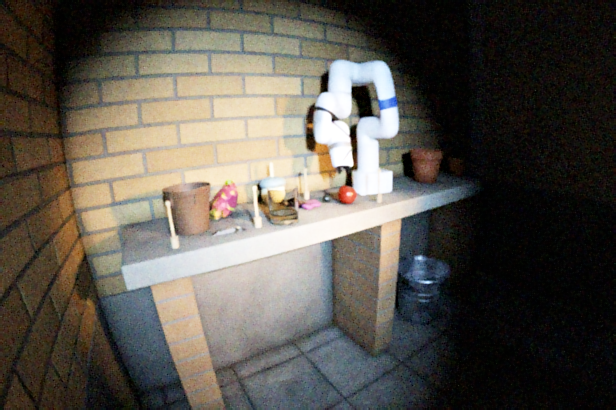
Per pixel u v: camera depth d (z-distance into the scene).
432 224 1.638
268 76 0.969
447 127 1.580
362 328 1.165
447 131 1.592
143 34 0.721
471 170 1.751
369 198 1.010
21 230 0.360
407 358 1.100
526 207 1.464
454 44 1.502
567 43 1.071
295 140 1.074
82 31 0.624
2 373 0.205
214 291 1.012
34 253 0.396
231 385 0.995
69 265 0.581
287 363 1.118
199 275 0.972
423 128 1.460
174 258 0.590
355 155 1.242
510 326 1.186
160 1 0.720
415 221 1.564
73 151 0.685
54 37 0.563
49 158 0.546
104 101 0.708
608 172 1.036
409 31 1.286
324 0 1.013
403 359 1.097
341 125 0.958
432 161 1.197
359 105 1.202
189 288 0.660
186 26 0.783
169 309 0.640
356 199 1.003
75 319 0.528
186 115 0.849
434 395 0.893
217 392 0.753
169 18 0.749
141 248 0.627
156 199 0.850
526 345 1.042
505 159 1.535
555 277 1.342
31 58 0.423
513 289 1.487
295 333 1.258
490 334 1.161
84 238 0.743
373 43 1.182
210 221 0.820
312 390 0.974
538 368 0.900
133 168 0.794
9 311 0.268
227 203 0.834
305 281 1.228
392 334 1.261
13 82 0.349
